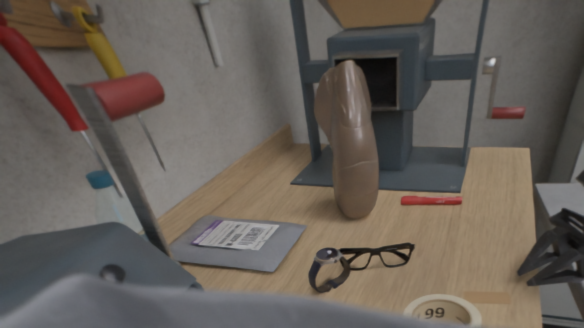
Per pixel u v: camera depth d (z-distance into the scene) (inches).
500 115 36.51
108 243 17.40
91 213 26.34
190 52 32.88
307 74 38.29
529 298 24.24
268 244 29.61
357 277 27.29
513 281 25.62
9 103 22.32
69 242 17.51
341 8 34.08
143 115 29.20
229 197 39.00
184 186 34.20
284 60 47.14
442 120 65.18
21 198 22.71
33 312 7.76
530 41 55.80
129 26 27.93
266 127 45.45
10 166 22.27
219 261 29.01
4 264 17.10
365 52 31.50
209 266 29.68
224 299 7.70
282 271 28.51
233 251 29.25
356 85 26.95
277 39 45.08
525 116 61.47
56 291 8.16
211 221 33.28
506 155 41.94
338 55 31.39
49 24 23.43
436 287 25.76
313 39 53.63
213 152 37.20
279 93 47.11
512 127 62.96
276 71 45.77
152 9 29.53
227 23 36.83
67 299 8.39
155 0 29.78
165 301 7.95
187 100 33.12
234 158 40.47
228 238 30.52
